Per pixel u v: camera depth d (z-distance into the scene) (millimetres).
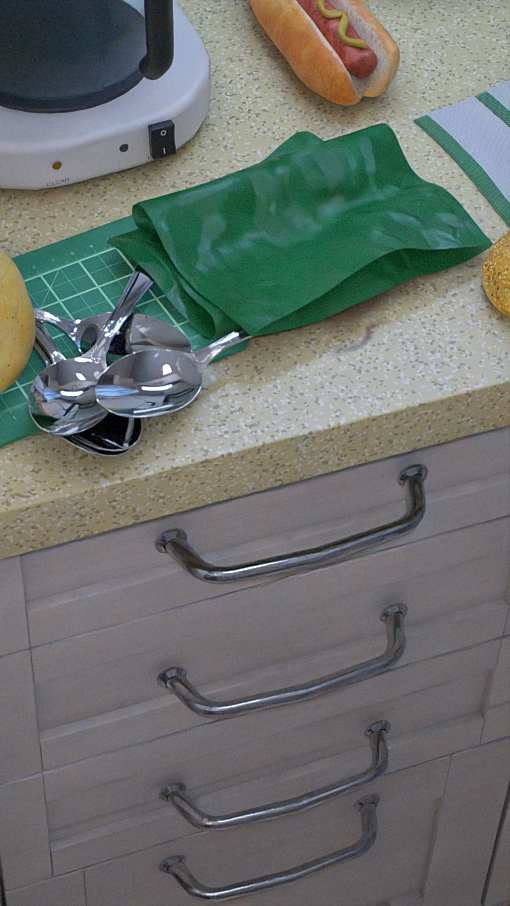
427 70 1292
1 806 1314
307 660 1324
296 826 1485
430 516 1245
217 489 1079
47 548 1142
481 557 1316
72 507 1045
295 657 1324
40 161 1171
